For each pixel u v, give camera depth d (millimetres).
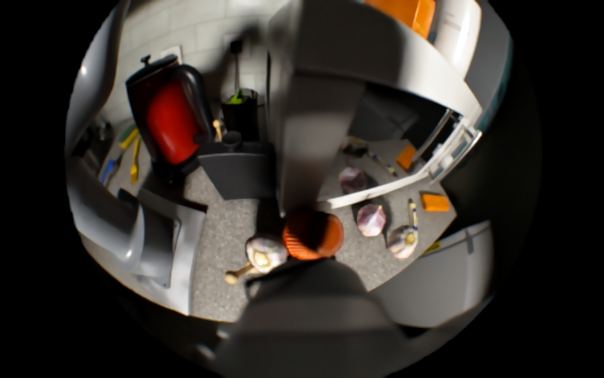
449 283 184
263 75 450
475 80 176
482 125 253
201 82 161
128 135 235
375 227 199
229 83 433
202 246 165
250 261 136
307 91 70
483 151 521
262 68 429
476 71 159
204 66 354
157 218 131
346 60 60
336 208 253
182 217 175
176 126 192
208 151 148
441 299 160
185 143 221
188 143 228
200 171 257
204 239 174
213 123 217
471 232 245
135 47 156
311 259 85
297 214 184
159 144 177
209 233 183
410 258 184
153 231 104
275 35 115
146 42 176
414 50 57
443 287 198
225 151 152
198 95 167
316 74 64
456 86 85
